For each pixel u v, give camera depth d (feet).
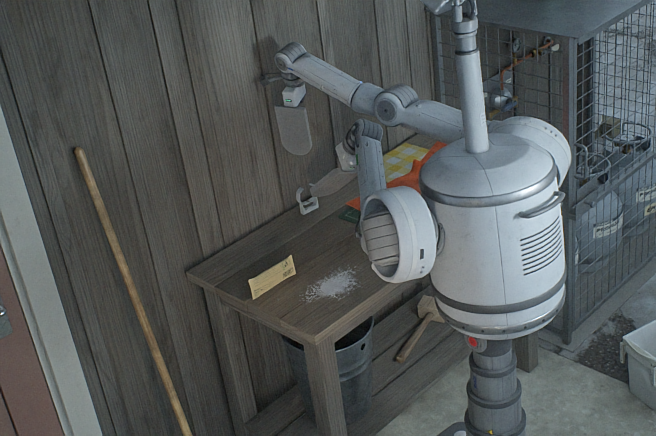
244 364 9.832
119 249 8.400
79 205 8.325
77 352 8.736
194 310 9.653
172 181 9.000
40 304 8.211
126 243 8.806
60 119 7.963
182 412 8.992
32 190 7.952
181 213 9.186
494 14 10.554
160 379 9.570
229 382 9.880
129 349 9.173
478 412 8.250
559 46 13.333
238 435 10.274
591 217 12.509
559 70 13.505
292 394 10.383
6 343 8.140
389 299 9.035
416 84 11.259
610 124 16.272
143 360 9.340
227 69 9.118
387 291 8.760
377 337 11.085
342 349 9.286
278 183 10.034
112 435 9.311
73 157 8.151
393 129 11.138
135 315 9.114
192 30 8.668
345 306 8.505
